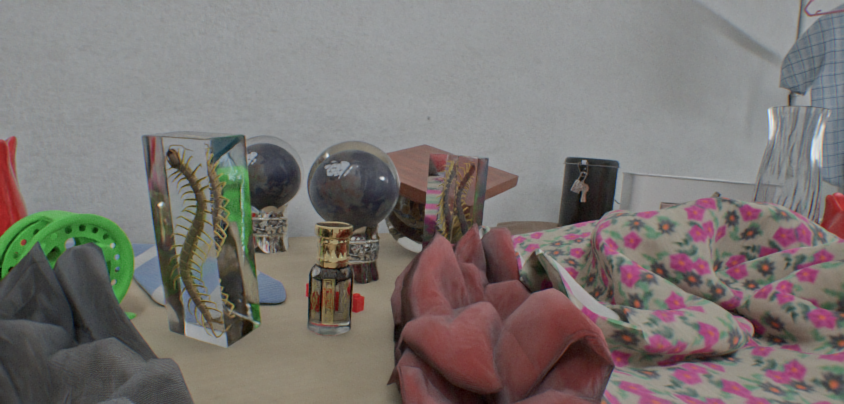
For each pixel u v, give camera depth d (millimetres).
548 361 144
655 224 300
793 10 1397
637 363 229
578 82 797
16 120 366
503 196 729
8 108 361
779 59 1371
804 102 1583
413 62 594
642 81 917
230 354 222
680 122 1035
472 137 672
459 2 622
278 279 353
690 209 301
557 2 736
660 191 663
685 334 219
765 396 204
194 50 443
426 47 602
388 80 577
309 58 513
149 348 144
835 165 1163
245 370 207
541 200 784
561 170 804
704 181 648
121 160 420
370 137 574
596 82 827
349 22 534
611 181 687
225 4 452
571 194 702
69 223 206
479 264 279
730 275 310
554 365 146
